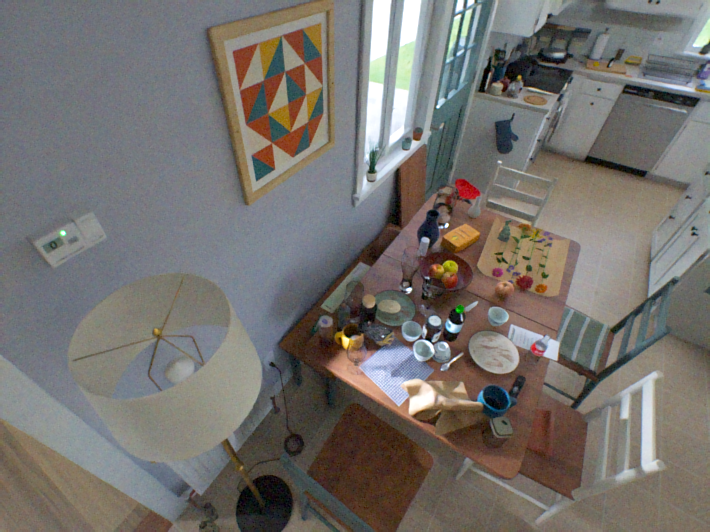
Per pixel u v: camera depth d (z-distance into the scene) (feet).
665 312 4.979
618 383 7.314
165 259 3.470
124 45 2.453
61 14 2.115
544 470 4.822
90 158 2.556
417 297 5.605
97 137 2.540
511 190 7.784
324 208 5.712
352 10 4.343
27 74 2.094
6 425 6.496
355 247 7.488
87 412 3.415
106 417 2.111
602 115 12.236
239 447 5.829
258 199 4.273
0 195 2.212
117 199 2.838
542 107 9.621
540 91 10.358
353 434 5.095
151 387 4.015
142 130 2.787
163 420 2.097
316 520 5.600
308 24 3.777
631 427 6.701
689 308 7.644
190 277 2.604
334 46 4.328
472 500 5.831
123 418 2.048
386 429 5.152
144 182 2.972
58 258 2.530
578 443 5.073
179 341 4.101
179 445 2.293
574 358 5.968
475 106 10.477
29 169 2.283
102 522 5.527
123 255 3.077
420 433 6.547
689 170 11.855
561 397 7.081
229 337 2.259
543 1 8.378
